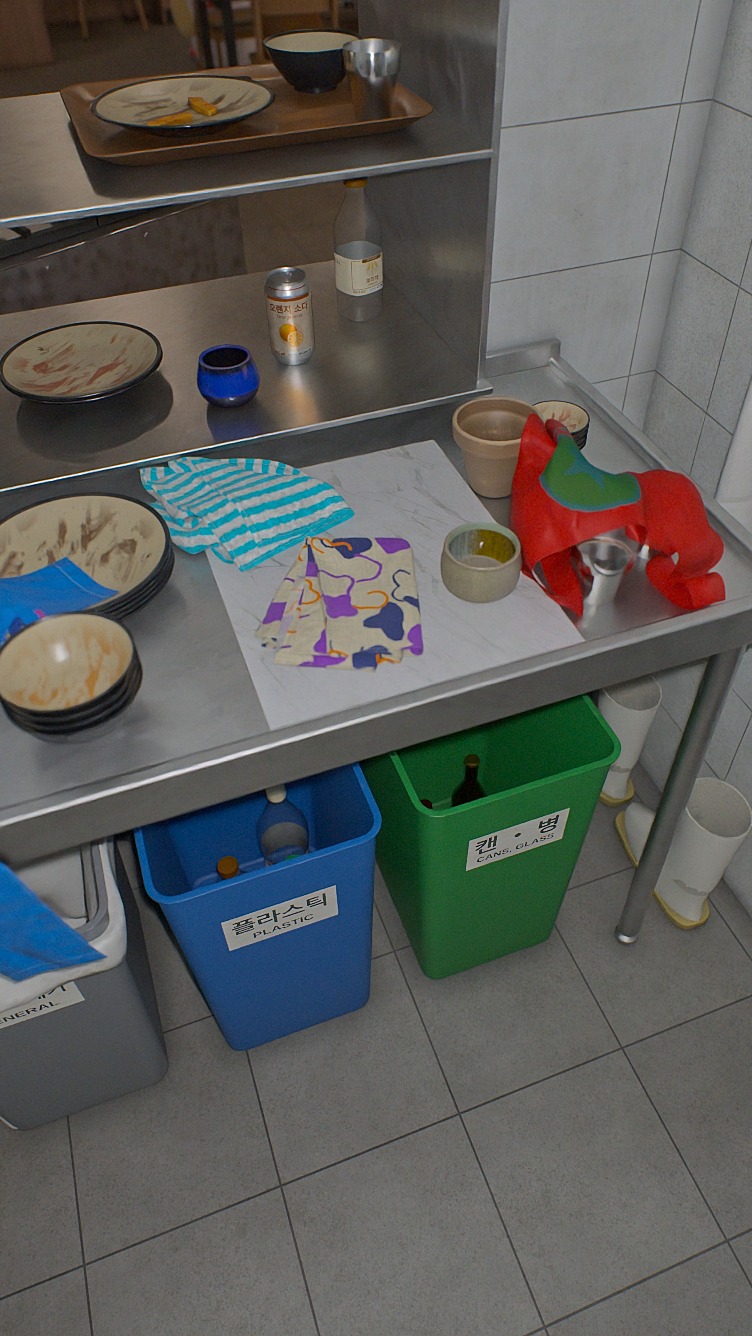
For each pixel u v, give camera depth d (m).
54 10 7.182
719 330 1.347
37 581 1.019
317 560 1.049
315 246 3.968
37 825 0.834
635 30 1.142
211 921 1.186
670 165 1.283
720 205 1.277
